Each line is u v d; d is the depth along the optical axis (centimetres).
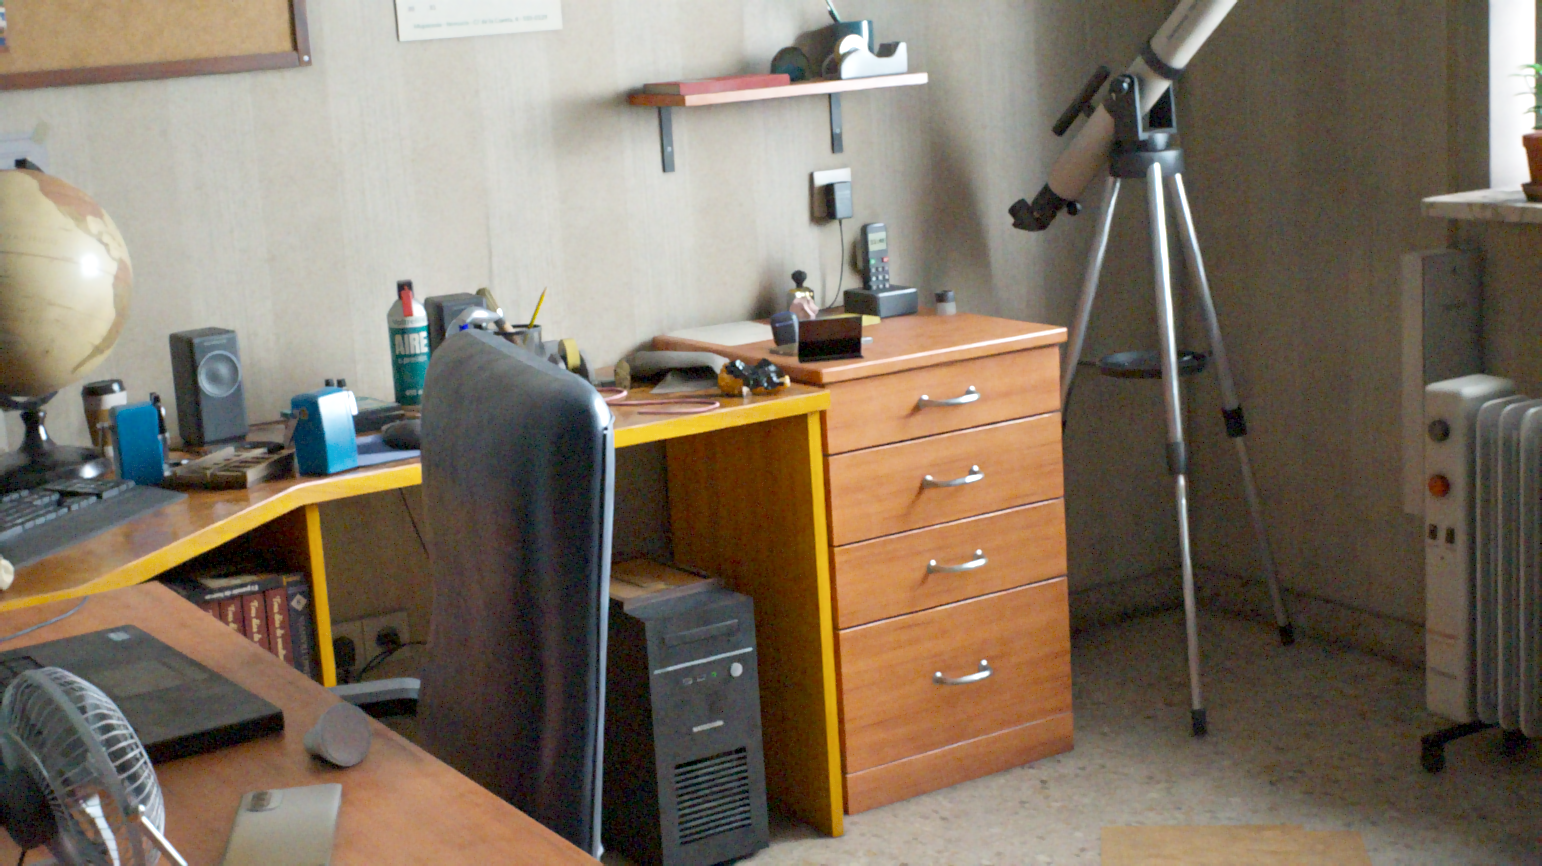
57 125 343.8
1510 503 356.8
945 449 370.7
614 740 354.9
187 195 355.7
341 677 380.2
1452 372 399.0
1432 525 367.7
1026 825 361.2
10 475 311.8
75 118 345.1
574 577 187.4
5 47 335.6
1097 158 415.2
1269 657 438.5
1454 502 363.4
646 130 396.9
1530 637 357.0
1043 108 442.2
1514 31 393.4
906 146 426.4
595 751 190.9
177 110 353.1
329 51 364.8
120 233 350.9
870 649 368.0
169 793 176.5
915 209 429.4
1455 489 362.8
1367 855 339.9
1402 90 409.1
